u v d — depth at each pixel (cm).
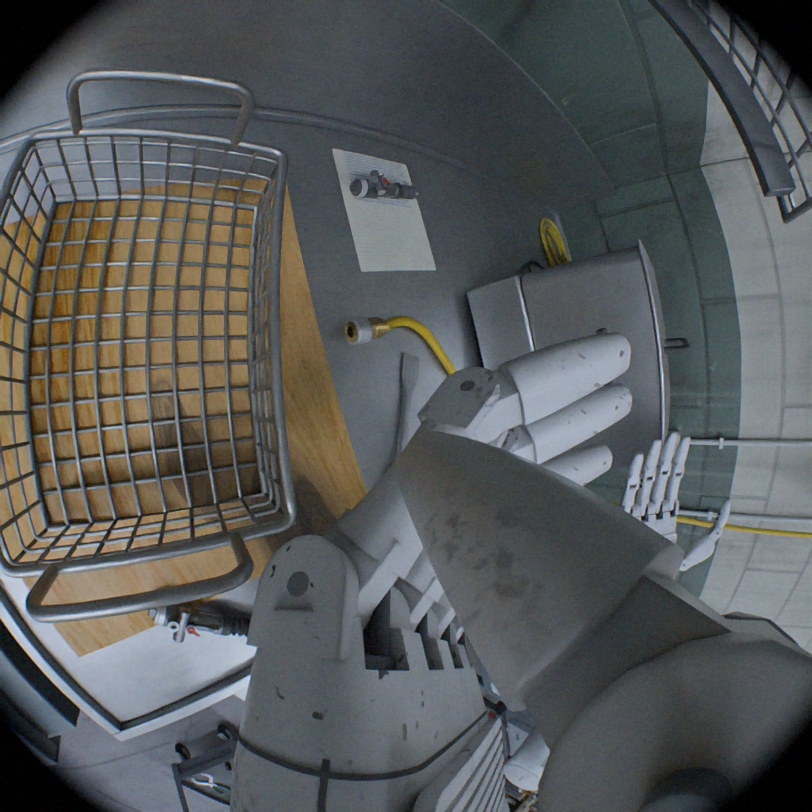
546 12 11.8
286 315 25.8
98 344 14.9
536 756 24.6
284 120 23.3
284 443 17.4
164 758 47.2
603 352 5.3
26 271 9.6
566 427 6.8
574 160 43.4
